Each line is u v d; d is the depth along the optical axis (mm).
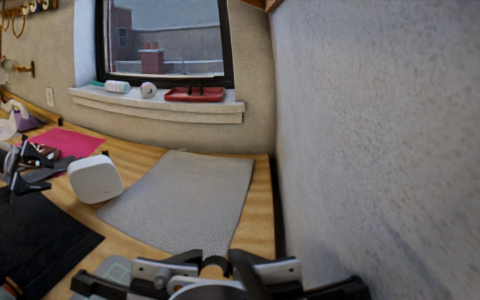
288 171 255
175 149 563
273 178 424
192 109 553
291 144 268
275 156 444
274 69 518
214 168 415
